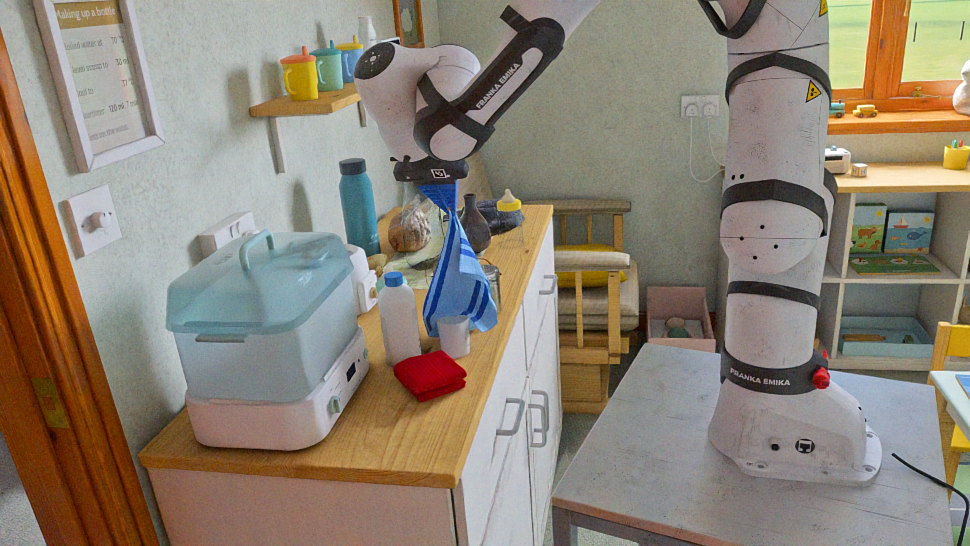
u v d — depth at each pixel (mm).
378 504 1072
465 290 1339
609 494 916
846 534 819
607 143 2974
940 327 2007
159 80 1201
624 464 970
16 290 930
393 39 2011
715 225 3021
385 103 1021
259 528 1140
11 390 987
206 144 1337
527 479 1706
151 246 1185
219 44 1375
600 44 2830
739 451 946
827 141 2808
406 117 1051
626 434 1034
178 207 1255
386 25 2303
